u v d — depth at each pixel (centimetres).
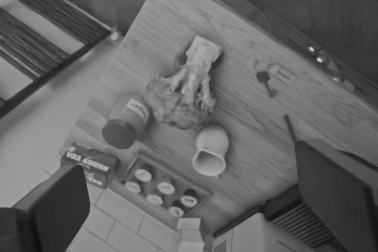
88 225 69.6
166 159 67.2
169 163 67.4
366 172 5.6
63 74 114.0
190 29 51.4
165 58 55.9
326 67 77.4
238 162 59.6
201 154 56.7
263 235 54.3
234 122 55.9
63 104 101.2
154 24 53.7
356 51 115.8
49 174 76.3
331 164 6.2
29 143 82.2
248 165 58.9
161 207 75.9
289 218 59.3
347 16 111.7
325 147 7.3
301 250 54.8
